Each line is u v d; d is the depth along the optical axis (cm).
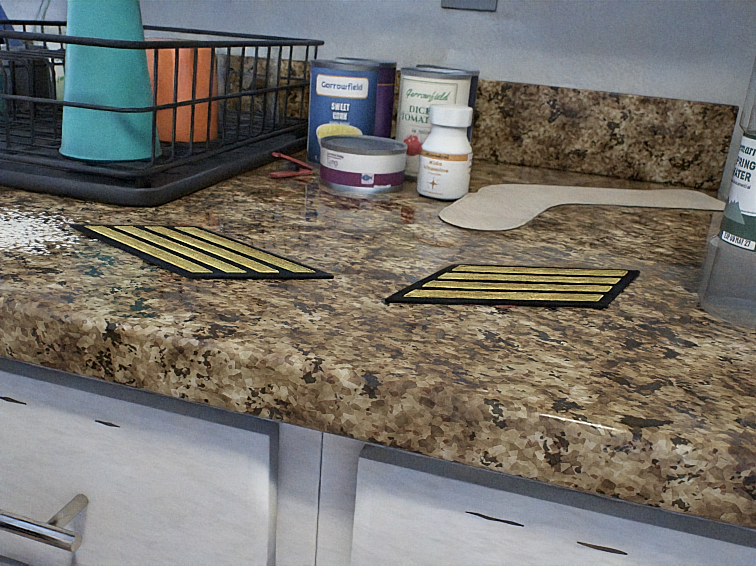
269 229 52.9
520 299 42.4
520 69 85.8
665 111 80.8
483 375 33.2
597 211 67.0
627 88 83.1
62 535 40.0
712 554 33.1
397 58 89.5
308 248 49.3
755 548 32.8
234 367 34.0
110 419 40.9
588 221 63.0
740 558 32.8
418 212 61.2
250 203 59.6
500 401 31.0
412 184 71.8
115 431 41.1
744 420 31.0
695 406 31.9
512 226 58.4
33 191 58.0
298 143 82.8
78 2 54.9
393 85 83.2
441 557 37.4
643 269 50.8
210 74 62.4
